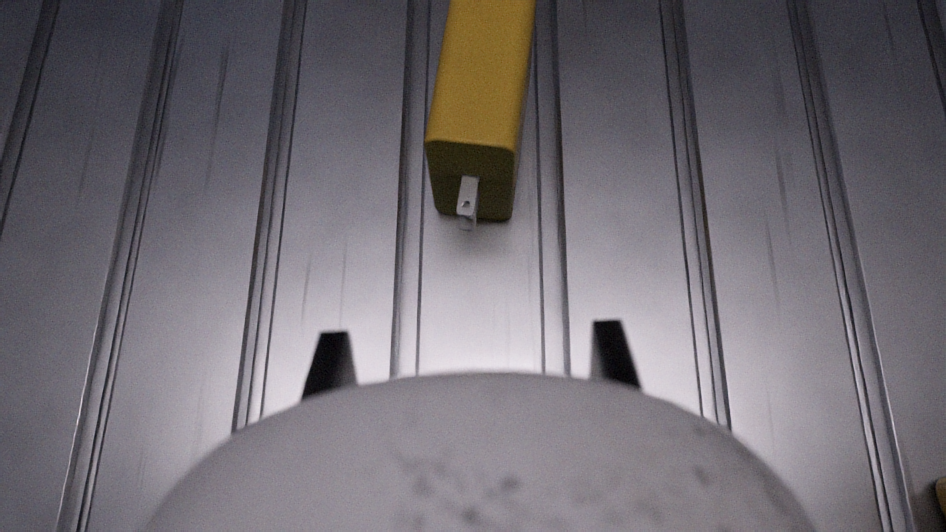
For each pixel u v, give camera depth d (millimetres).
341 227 292
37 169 304
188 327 278
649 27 323
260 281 293
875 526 248
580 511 56
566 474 59
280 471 63
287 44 333
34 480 260
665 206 292
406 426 64
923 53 315
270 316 292
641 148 301
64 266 288
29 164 305
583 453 61
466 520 55
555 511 56
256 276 289
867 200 291
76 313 281
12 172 315
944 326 272
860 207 290
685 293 279
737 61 315
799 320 274
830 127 304
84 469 268
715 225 289
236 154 305
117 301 292
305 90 315
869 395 273
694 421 72
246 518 60
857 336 282
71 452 263
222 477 67
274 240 304
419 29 340
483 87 243
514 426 63
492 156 242
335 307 280
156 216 295
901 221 287
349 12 329
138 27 329
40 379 272
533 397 68
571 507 56
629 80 313
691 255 297
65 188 301
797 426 260
